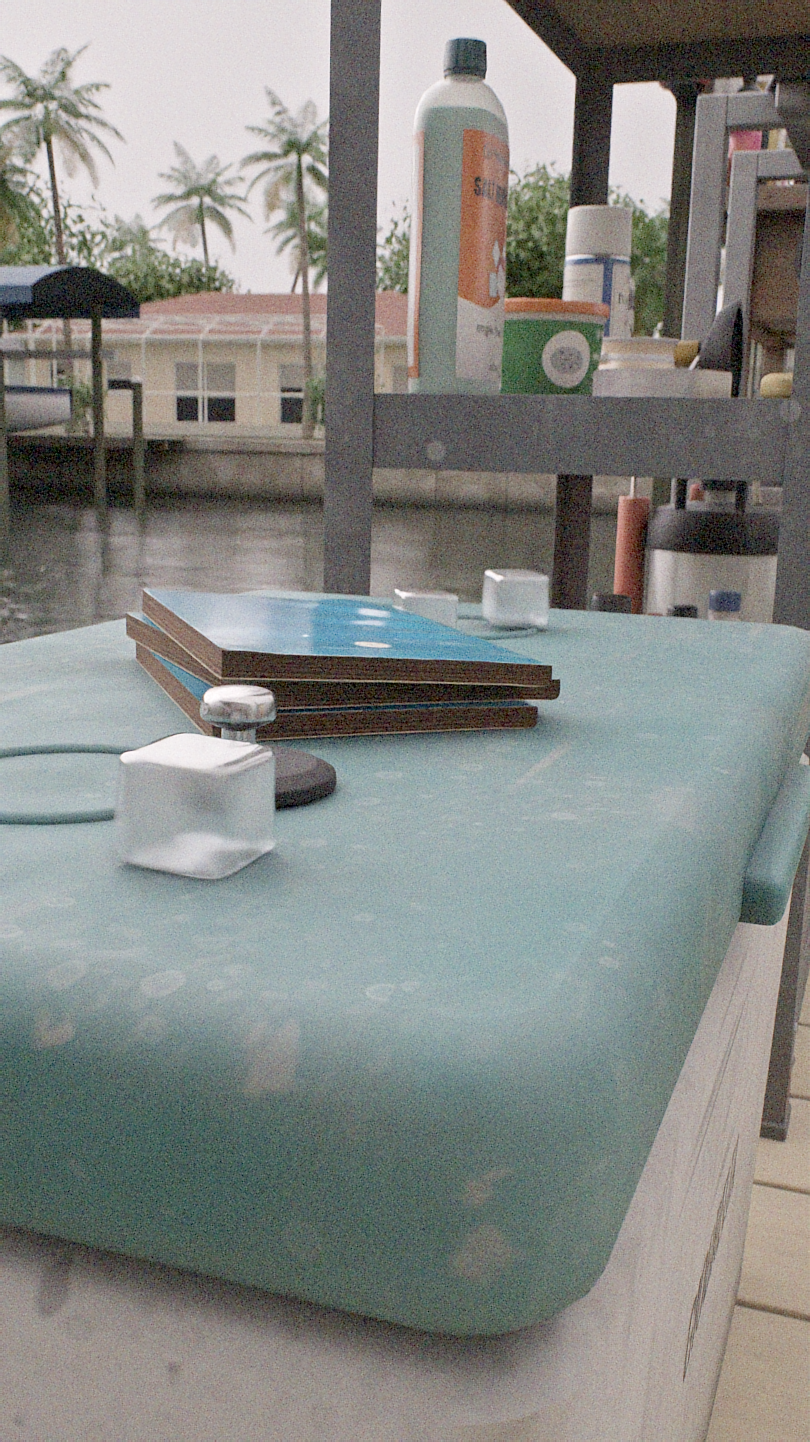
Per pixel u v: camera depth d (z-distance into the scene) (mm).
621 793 370
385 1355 236
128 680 517
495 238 999
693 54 1481
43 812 329
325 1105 221
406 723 436
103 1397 253
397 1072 218
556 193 33937
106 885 285
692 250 1831
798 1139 949
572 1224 223
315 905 276
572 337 1142
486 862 307
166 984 238
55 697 481
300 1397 237
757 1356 722
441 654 438
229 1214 231
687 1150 358
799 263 1817
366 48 898
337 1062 221
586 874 300
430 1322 224
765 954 577
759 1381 703
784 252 2287
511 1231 219
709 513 1612
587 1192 225
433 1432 230
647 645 639
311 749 412
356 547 969
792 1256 812
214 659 416
